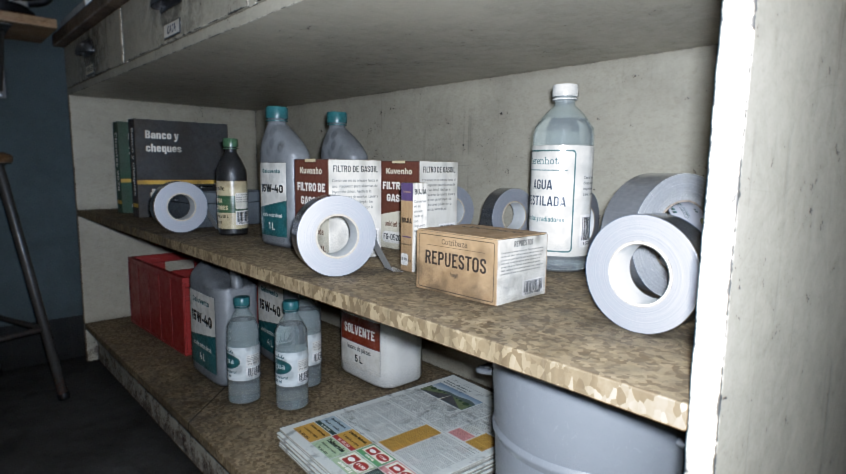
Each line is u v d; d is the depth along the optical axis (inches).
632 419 19.46
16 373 62.33
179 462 44.20
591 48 33.79
